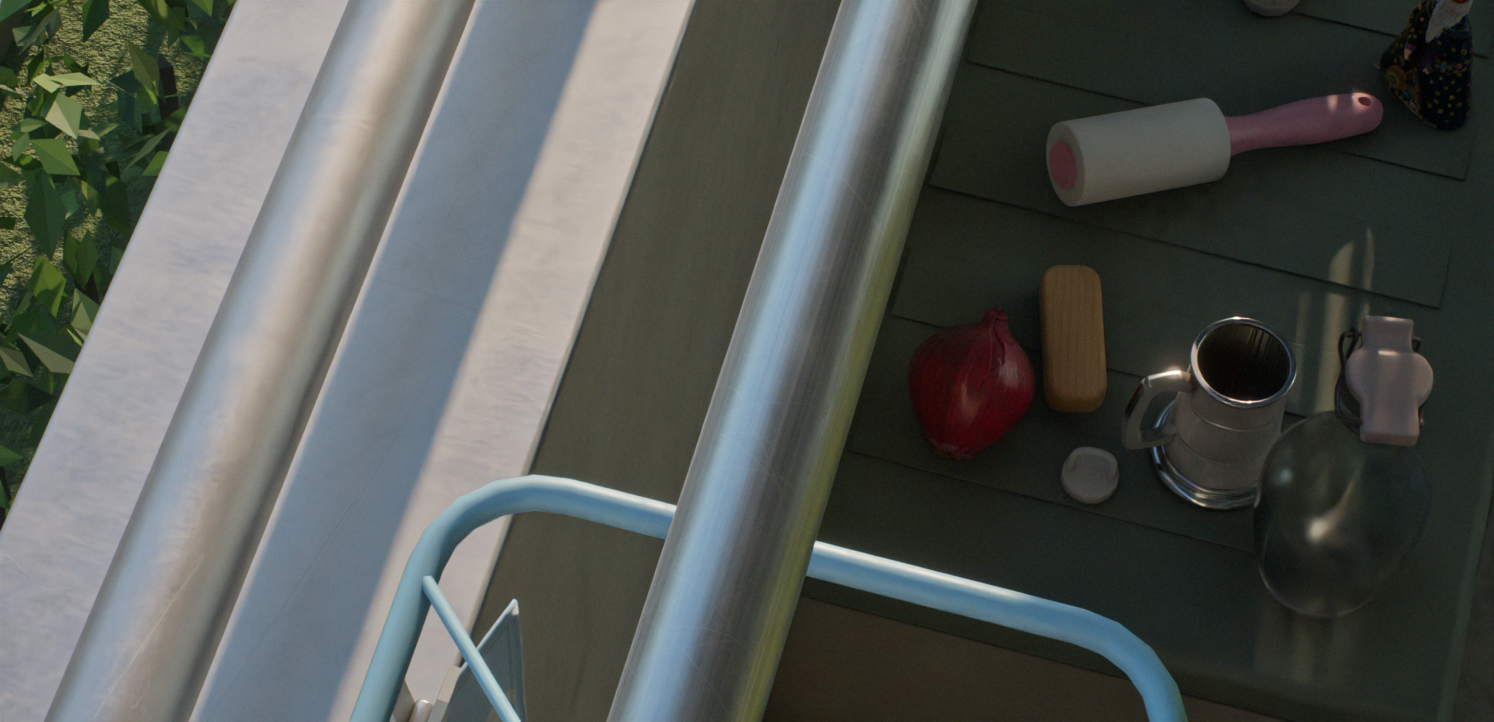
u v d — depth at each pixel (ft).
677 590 2.255
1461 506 6.796
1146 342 6.959
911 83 2.477
